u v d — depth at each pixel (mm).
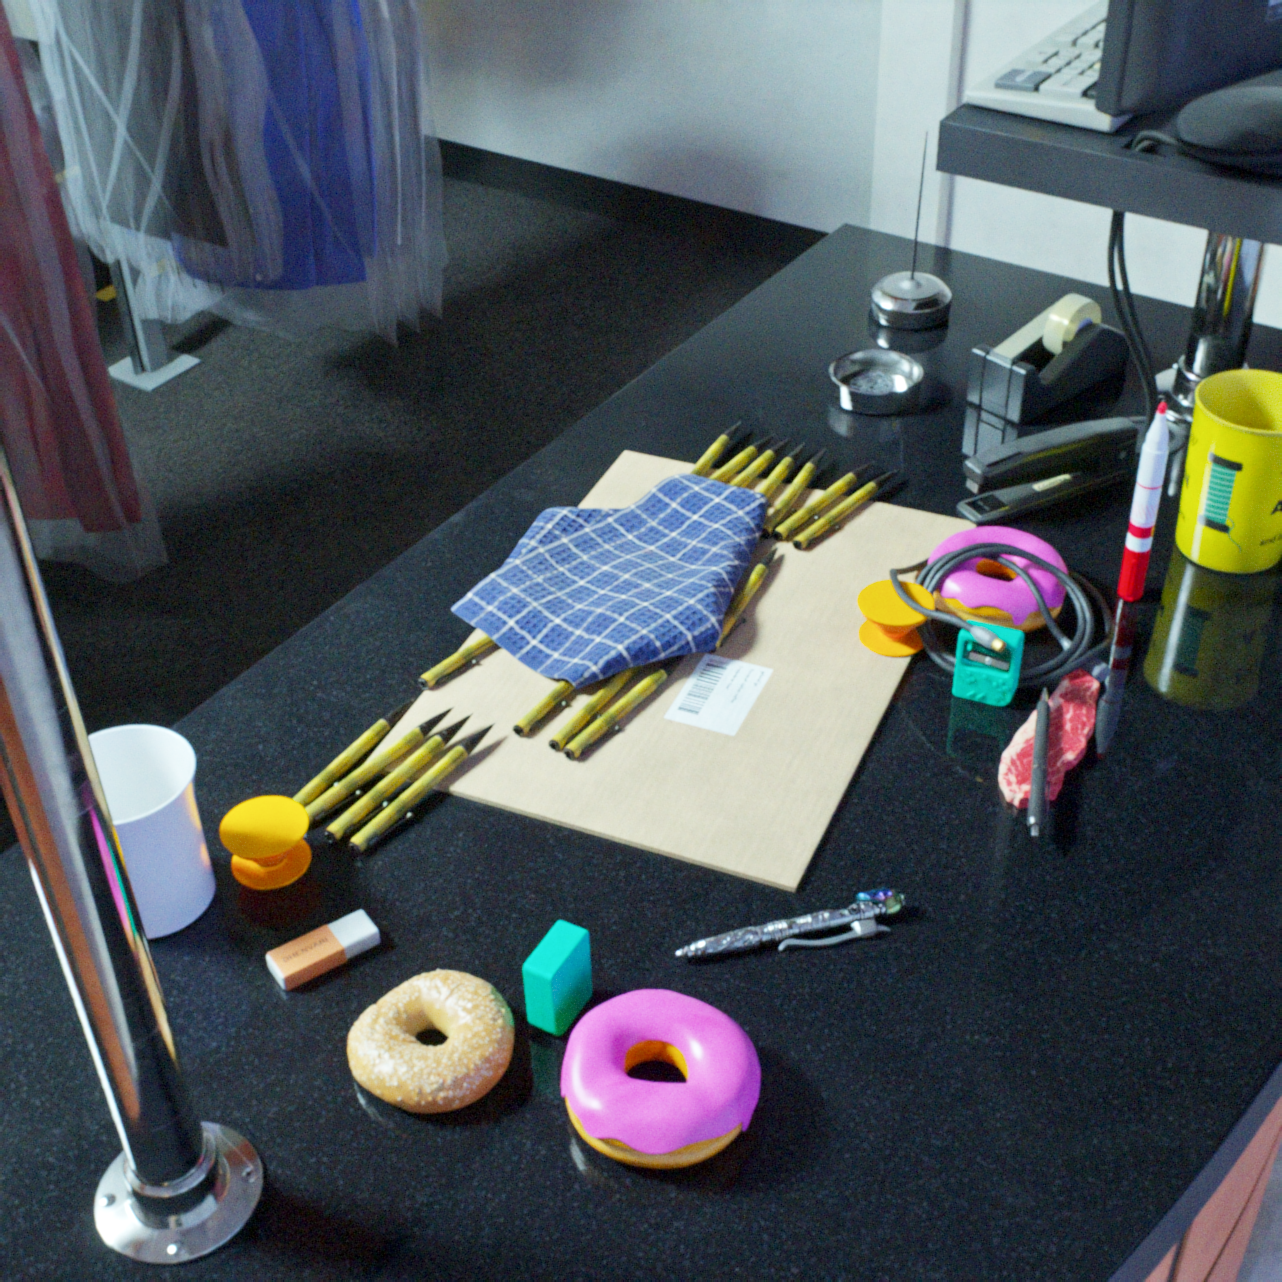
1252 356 1542
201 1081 935
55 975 998
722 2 3548
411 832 1085
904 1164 881
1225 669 1192
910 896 1030
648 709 1168
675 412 1490
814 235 3714
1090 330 1476
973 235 3503
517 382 3403
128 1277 841
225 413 3337
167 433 3282
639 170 3894
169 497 3102
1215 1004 958
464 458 3181
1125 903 1021
